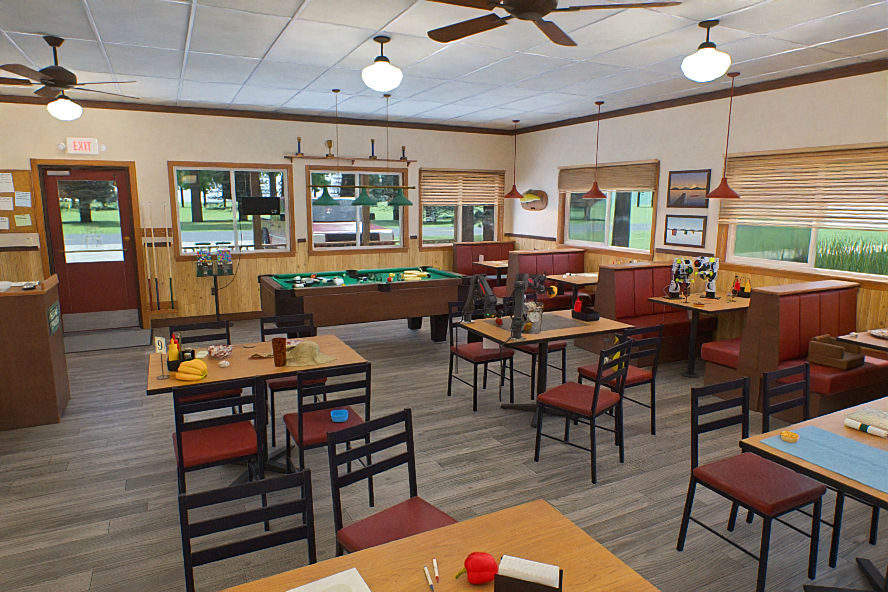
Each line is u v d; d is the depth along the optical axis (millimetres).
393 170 8578
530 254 7659
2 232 6502
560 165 8372
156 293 7372
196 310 7632
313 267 8272
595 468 3391
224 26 3835
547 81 5570
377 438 4030
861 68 4688
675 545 2788
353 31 3945
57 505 3110
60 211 6821
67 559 2644
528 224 9221
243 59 4746
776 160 5386
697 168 6240
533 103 6843
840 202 4881
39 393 4160
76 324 7087
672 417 4448
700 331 6021
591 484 3390
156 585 2473
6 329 4003
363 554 1525
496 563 1409
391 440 2279
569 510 3103
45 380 4164
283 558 2671
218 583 2491
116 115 6846
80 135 6712
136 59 4745
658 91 6026
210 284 7660
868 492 1858
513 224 9615
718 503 3178
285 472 3467
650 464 3651
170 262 7389
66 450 3794
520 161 9288
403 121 8490
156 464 3607
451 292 6364
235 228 7757
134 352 6233
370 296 5924
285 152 7826
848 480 1939
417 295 6174
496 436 4076
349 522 2976
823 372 4144
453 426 4252
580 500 3208
